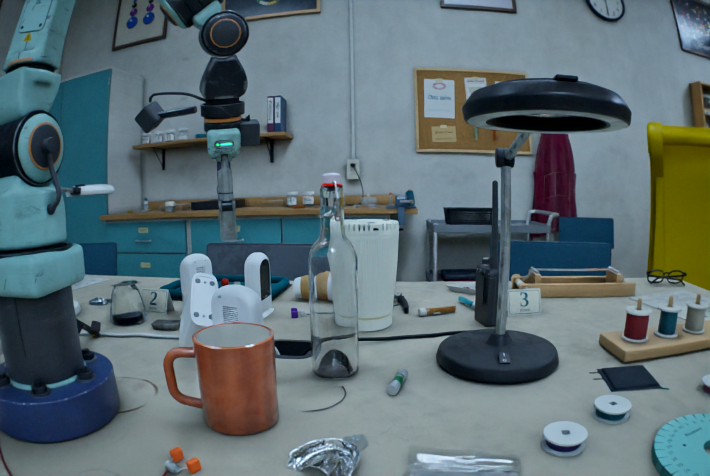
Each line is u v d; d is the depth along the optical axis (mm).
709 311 663
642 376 445
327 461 339
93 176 2462
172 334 699
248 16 2648
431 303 897
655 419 348
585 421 379
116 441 356
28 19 316
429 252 2653
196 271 802
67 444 332
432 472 323
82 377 381
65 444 331
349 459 354
